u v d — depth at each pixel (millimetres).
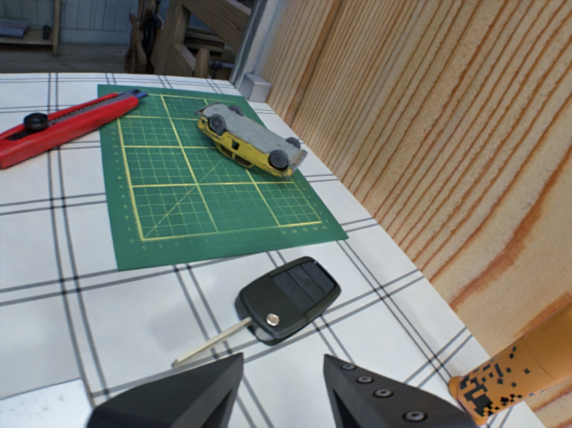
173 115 310
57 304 142
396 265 267
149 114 296
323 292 197
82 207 192
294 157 270
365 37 284
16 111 231
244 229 230
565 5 154
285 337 177
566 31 156
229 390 109
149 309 163
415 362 198
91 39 2051
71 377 121
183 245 200
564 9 155
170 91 346
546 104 175
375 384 90
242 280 200
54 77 291
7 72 1450
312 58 343
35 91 262
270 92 409
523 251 201
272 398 151
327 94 333
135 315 157
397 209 285
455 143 234
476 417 171
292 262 206
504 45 189
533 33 172
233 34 685
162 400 73
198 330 165
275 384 158
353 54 299
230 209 240
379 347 198
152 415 63
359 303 221
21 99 245
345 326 202
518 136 195
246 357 164
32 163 200
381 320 216
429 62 240
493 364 164
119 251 178
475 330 234
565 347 128
